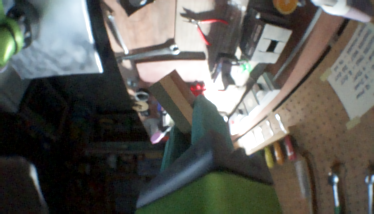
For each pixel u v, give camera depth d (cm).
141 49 36.8
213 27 33.3
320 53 23.4
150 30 32.0
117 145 169.1
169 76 11.6
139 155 166.0
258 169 5.6
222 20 30.9
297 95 33.9
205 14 29.8
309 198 20.4
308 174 23.8
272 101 47.1
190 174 5.1
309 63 27.8
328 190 17.1
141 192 9.2
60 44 28.0
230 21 31.8
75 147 204.9
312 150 26.7
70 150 190.9
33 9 13.3
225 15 30.2
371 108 8.8
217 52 41.3
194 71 46.3
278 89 41.4
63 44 28.5
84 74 142.6
